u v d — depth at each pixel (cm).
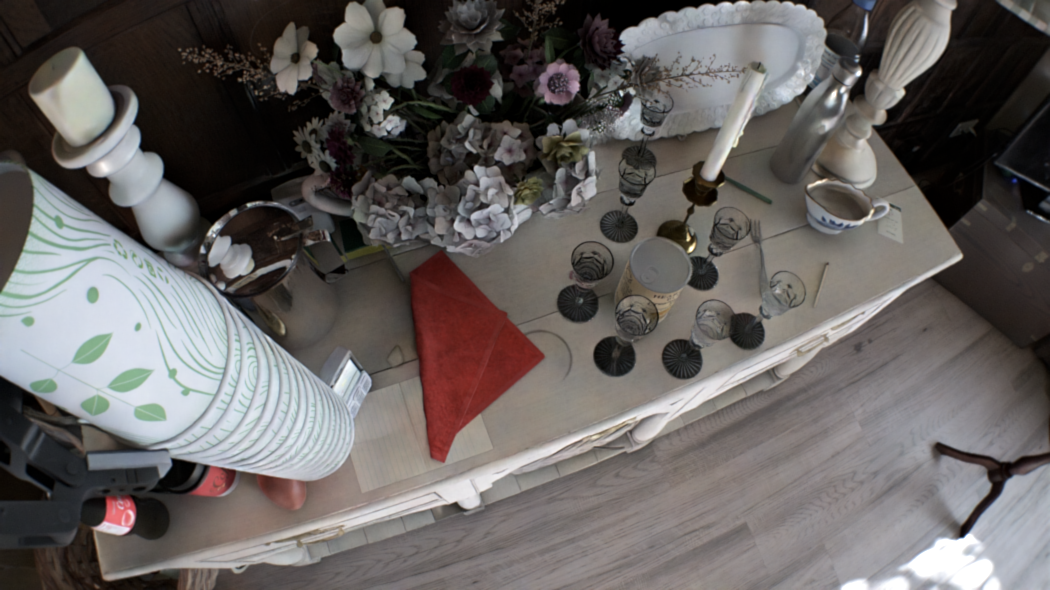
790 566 138.0
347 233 78.4
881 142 94.7
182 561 59.4
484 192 54.9
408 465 66.5
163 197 57.7
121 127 44.7
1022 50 136.7
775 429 156.6
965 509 142.5
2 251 10.1
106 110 43.9
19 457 13.9
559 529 143.7
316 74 57.3
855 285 79.6
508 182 62.2
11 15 40.4
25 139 55.4
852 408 159.5
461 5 51.6
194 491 55.1
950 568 133.9
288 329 66.8
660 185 86.5
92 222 12.9
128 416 15.6
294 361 30.8
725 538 142.4
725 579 137.1
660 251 68.7
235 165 80.3
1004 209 140.9
